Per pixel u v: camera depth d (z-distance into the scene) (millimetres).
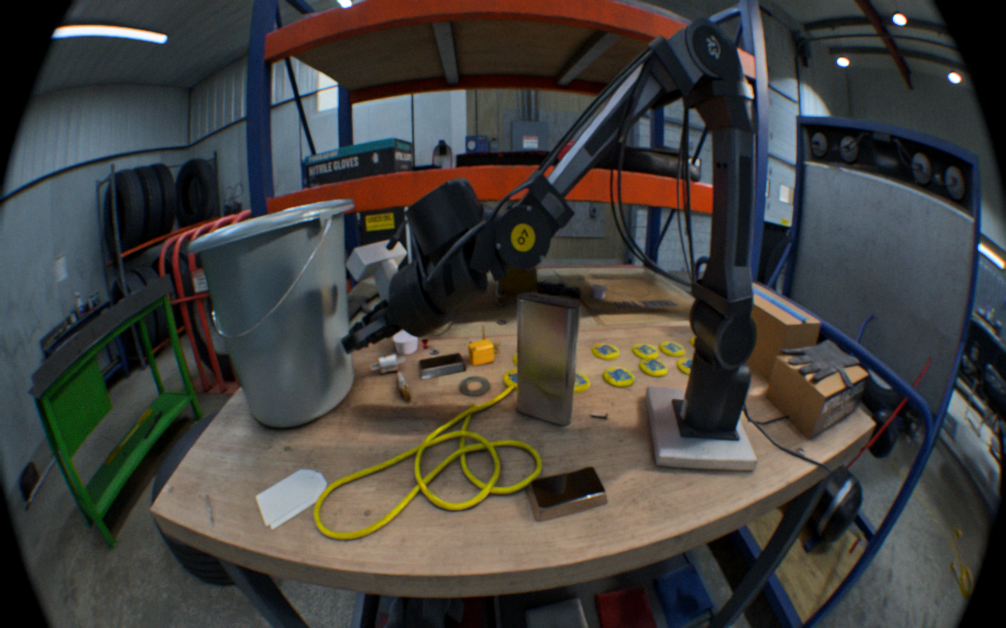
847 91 3645
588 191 625
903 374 567
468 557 280
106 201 1611
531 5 479
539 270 1241
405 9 459
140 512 915
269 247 326
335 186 571
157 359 2551
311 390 424
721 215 306
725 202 294
